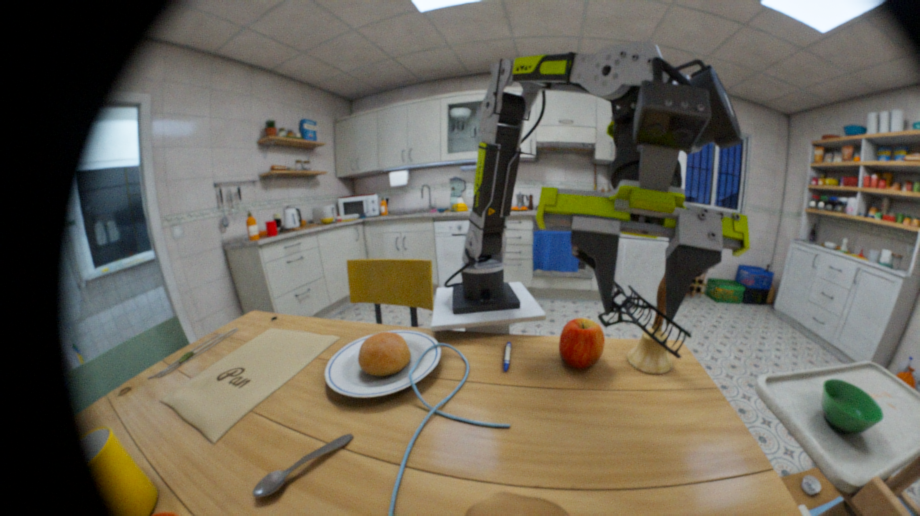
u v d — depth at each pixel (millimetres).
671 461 244
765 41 1081
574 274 2580
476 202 470
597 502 209
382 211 2919
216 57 850
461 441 281
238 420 242
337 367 371
